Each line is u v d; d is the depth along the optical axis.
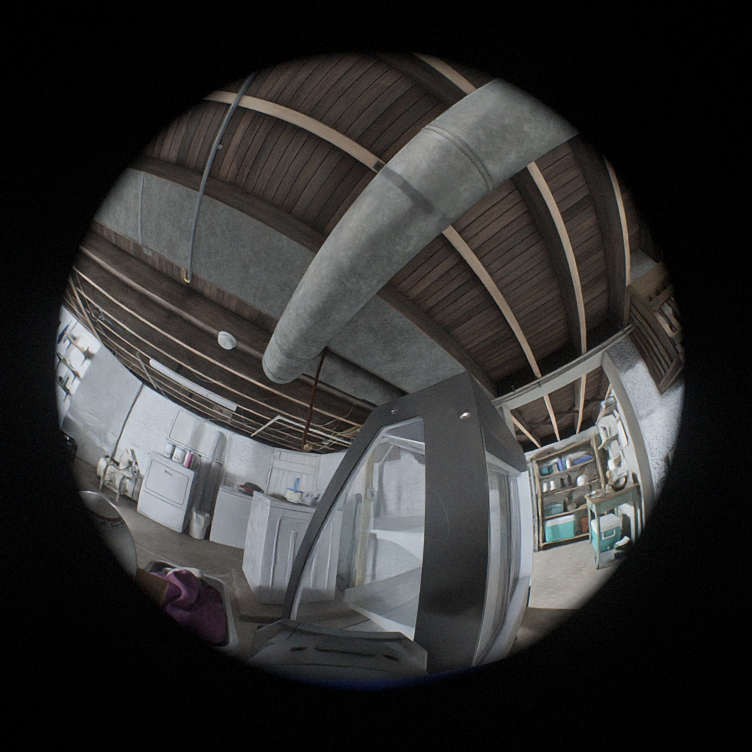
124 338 1.146
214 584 0.488
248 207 0.532
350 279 0.496
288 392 1.637
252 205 0.551
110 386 1.417
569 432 2.421
